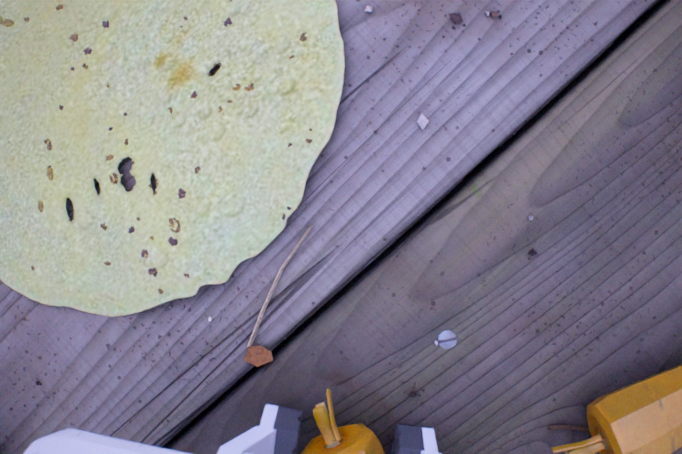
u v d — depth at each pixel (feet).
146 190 0.728
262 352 0.746
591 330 0.731
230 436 0.760
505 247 0.729
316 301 0.746
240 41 0.711
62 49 0.722
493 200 0.726
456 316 0.737
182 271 0.724
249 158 0.718
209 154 0.722
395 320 0.741
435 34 0.716
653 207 0.718
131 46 0.720
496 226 0.728
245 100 0.712
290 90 0.711
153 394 0.761
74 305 0.750
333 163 0.731
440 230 0.731
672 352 0.729
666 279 0.723
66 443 0.536
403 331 0.741
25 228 0.745
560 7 0.706
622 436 0.640
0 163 0.729
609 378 0.734
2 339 0.766
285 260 0.742
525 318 0.734
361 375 0.747
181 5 0.712
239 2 0.708
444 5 0.713
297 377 0.751
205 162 0.723
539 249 0.728
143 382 0.760
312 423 0.754
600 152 0.716
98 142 0.730
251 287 0.746
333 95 0.710
